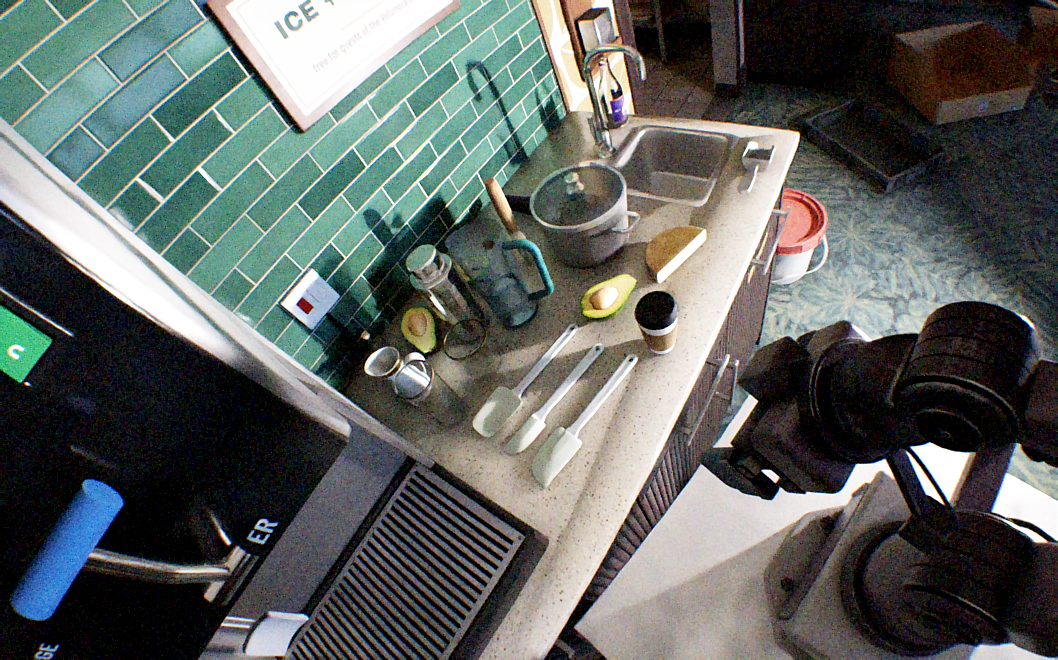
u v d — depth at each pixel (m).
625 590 0.595
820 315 1.592
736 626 0.523
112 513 0.128
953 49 1.975
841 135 2.060
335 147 0.738
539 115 1.144
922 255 1.569
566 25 1.123
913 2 2.600
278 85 0.610
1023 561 0.214
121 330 0.153
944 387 0.138
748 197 0.845
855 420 0.193
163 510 0.184
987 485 0.373
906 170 1.712
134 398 0.163
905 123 1.861
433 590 0.576
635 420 0.670
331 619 0.556
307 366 0.830
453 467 0.723
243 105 0.591
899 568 0.314
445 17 0.801
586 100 1.308
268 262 0.707
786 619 0.420
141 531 0.177
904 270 1.564
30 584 0.108
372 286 0.901
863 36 2.515
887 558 0.333
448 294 0.753
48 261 0.125
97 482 0.133
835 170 1.955
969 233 1.540
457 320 0.806
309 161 0.709
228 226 0.635
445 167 0.954
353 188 0.794
